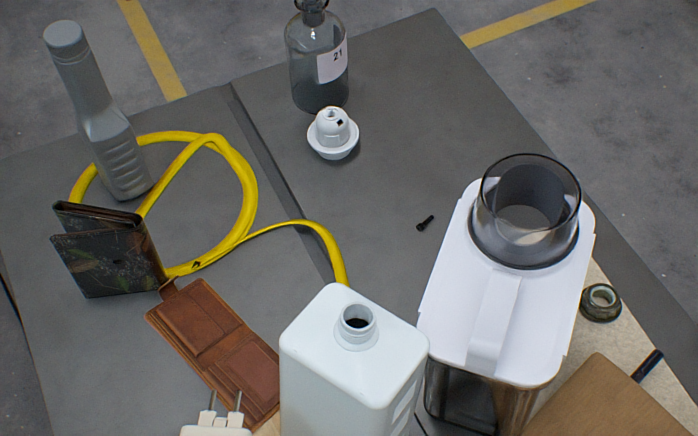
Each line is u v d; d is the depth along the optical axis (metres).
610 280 0.823
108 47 2.097
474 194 0.694
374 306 0.608
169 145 0.938
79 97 0.781
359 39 1.027
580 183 1.816
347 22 2.129
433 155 0.920
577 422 0.728
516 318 0.627
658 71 1.998
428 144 0.929
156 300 0.824
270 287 0.829
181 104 0.973
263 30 2.120
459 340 0.618
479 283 0.645
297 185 0.901
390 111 0.959
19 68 2.062
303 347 0.581
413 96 0.971
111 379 0.778
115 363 0.787
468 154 0.919
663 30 2.075
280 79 0.992
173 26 2.136
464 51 1.010
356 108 0.963
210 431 0.601
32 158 0.932
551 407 0.736
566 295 0.637
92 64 0.764
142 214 0.883
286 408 0.648
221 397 0.759
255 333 0.793
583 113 1.931
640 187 1.806
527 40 2.072
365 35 1.031
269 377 0.766
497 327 0.594
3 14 2.172
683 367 0.770
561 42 2.064
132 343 0.799
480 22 2.114
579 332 0.787
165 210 0.887
